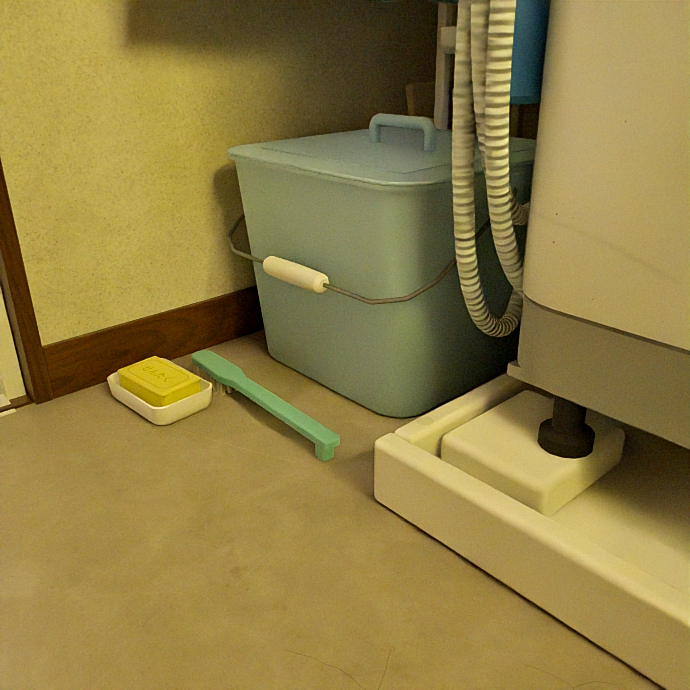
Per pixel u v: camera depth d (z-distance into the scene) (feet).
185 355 2.677
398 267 1.936
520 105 3.166
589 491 1.743
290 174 2.120
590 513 1.663
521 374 1.748
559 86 1.417
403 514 1.732
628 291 1.421
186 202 2.502
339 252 2.073
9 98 2.013
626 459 1.870
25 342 2.236
